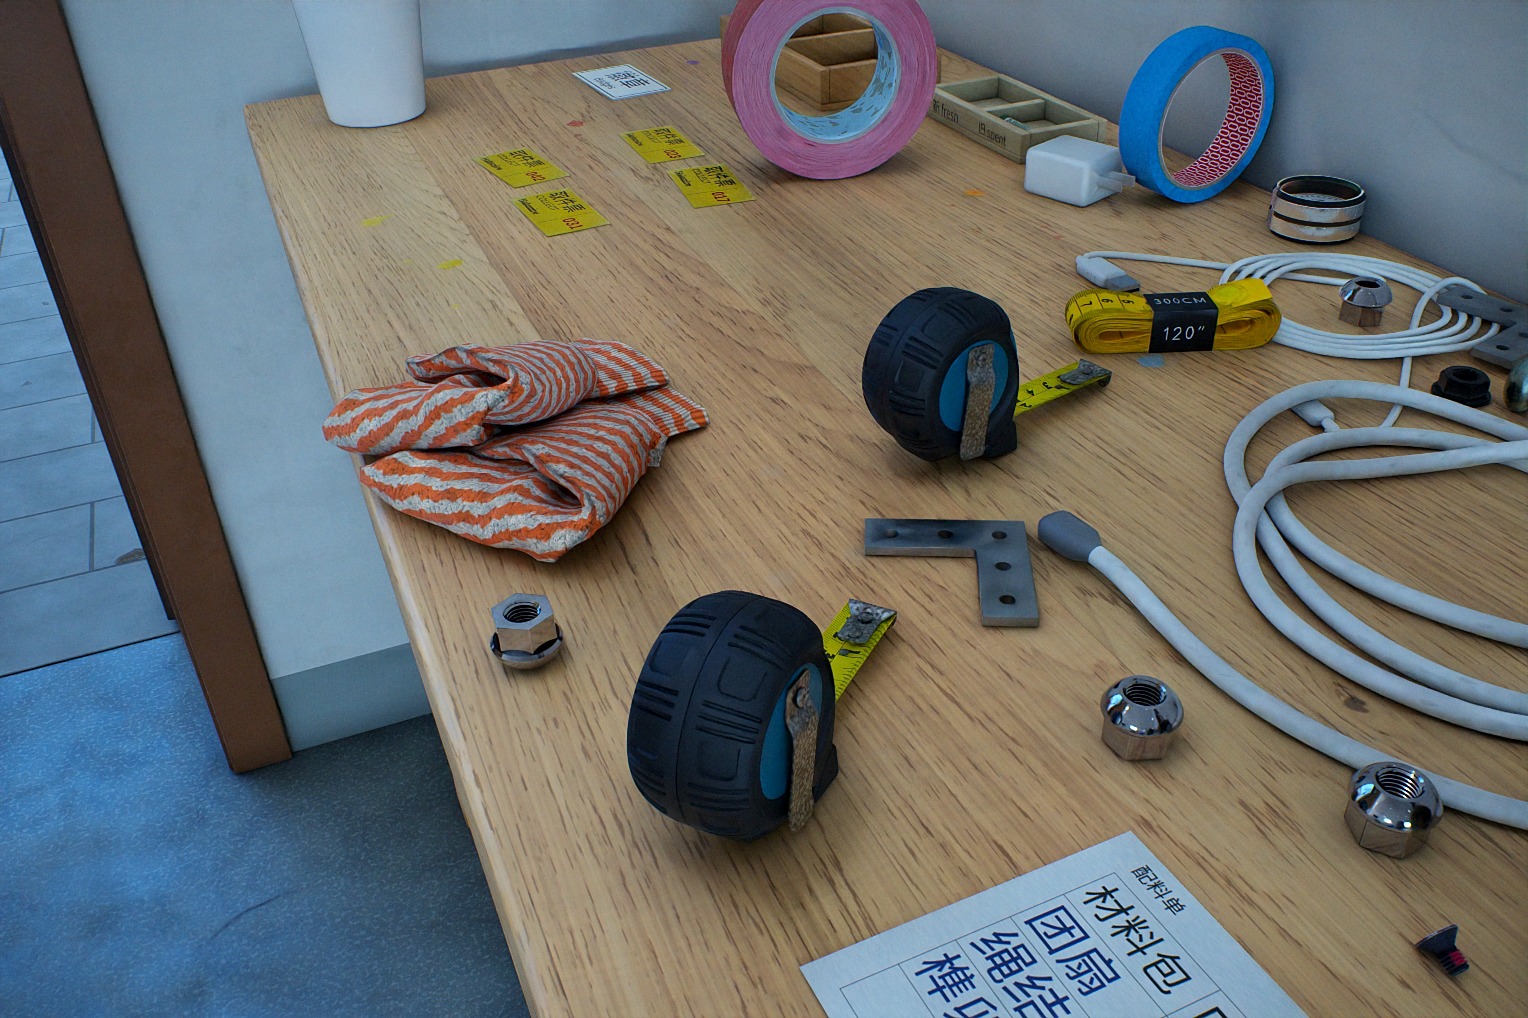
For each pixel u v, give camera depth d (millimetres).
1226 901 350
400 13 933
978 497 520
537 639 432
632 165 875
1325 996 324
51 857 1394
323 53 936
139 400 1234
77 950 1290
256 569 1383
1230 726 406
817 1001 328
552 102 1007
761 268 721
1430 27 669
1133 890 353
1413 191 704
